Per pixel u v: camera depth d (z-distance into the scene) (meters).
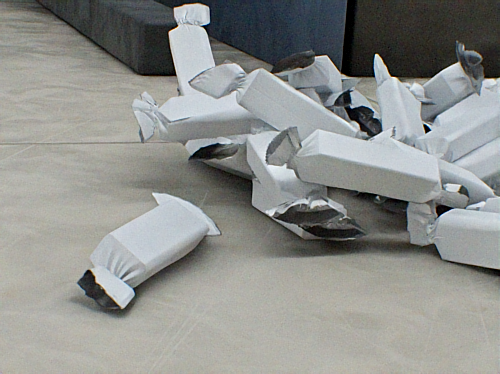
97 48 0.785
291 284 0.328
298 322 0.299
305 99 0.393
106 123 0.537
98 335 0.282
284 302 0.313
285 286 0.326
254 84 0.394
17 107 0.561
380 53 0.730
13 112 0.548
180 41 0.455
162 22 0.674
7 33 0.833
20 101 0.577
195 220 0.344
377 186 0.359
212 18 0.877
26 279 0.318
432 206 0.366
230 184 0.438
